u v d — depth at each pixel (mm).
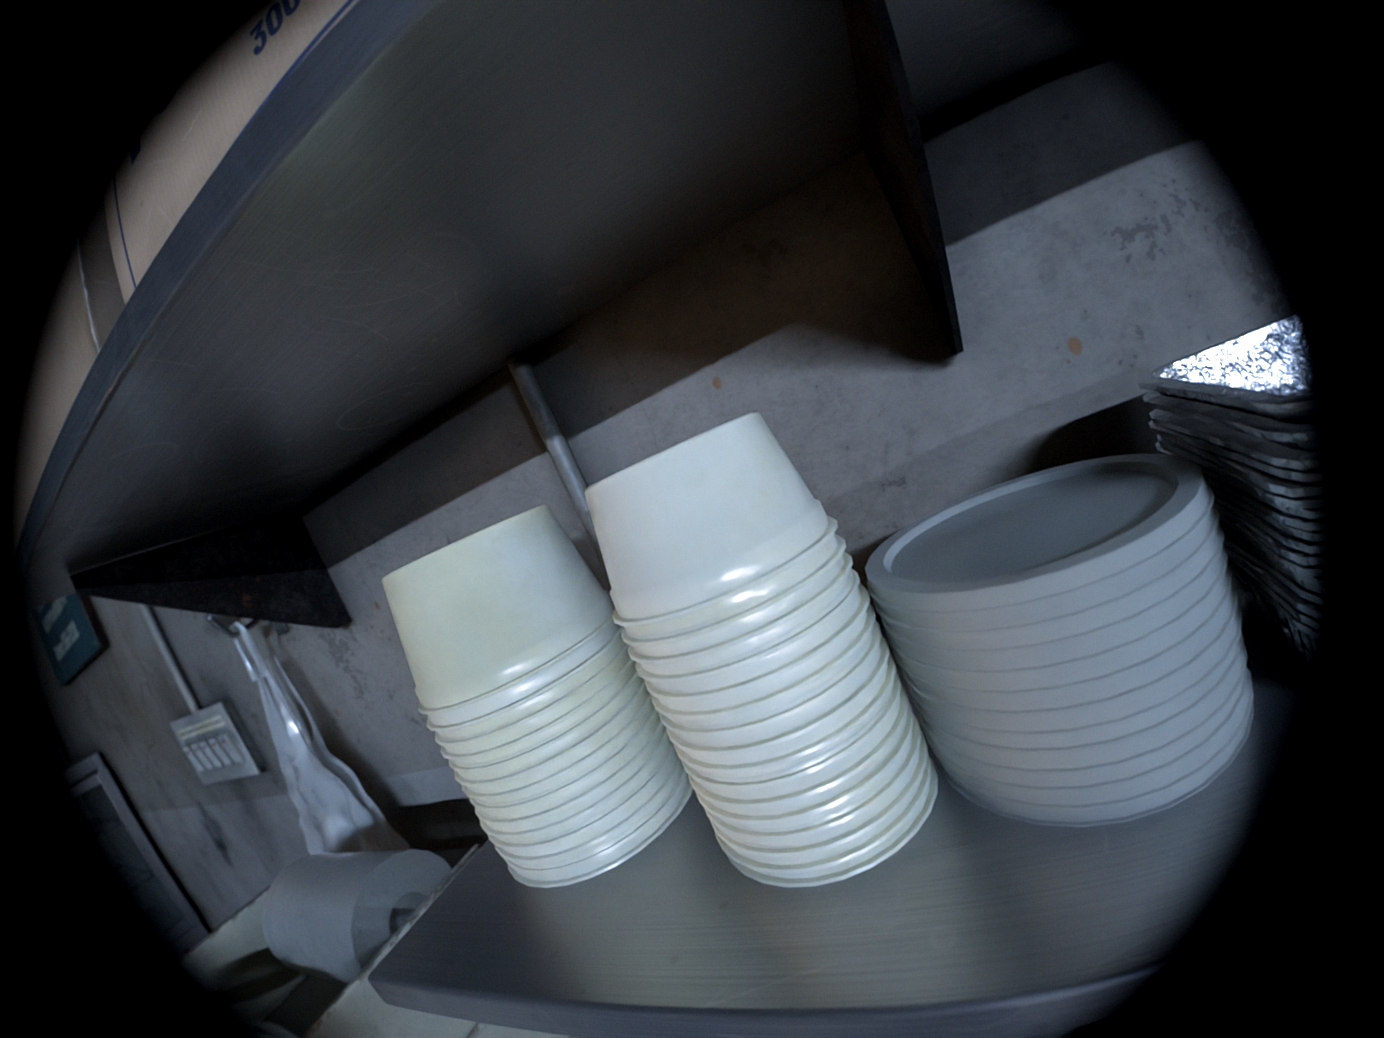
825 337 353
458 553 256
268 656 657
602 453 428
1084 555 154
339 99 129
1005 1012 127
